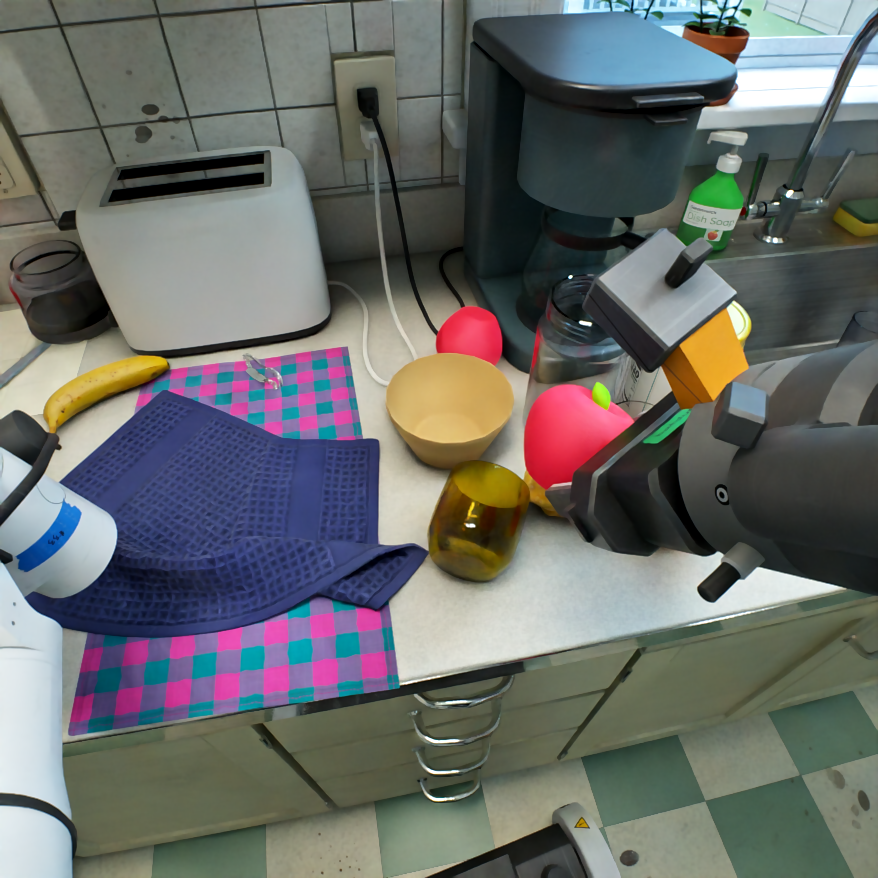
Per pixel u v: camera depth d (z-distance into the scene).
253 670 0.447
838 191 0.913
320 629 0.469
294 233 0.626
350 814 1.139
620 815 1.129
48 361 0.708
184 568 0.468
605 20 0.580
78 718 0.423
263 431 0.616
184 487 0.567
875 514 0.124
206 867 1.079
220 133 0.700
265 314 0.684
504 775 1.183
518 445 0.602
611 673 0.692
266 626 0.471
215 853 1.095
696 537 0.250
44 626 0.278
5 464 0.299
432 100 0.718
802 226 0.908
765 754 1.196
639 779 1.172
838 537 0.137
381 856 1.090
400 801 1.154
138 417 0.633
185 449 0.601
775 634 0.708
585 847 0.936
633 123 0.460
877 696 1.268
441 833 1.115
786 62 0.896
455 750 0.852
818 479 0.138
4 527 0.296
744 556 0.205
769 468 0.155
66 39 0.600
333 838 1.111
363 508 0.546
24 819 0.220
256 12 0.616
